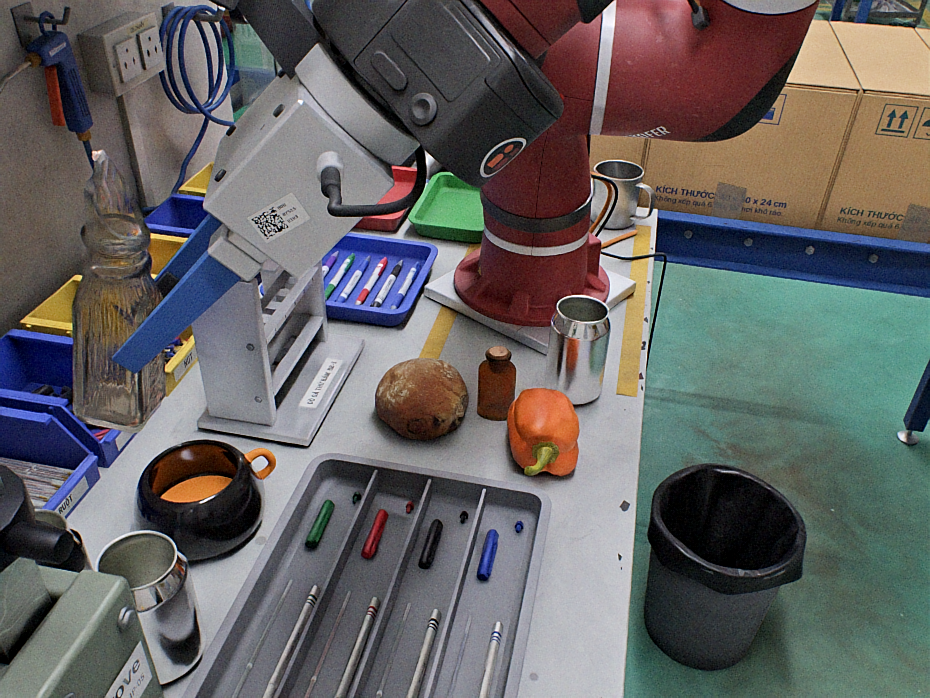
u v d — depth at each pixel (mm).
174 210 1198
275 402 914
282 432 874
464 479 805
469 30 314
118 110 1117
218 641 654
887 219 1381
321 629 696
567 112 849
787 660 1583
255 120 368
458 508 810
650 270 1202
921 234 1383
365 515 795
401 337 1049
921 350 2425
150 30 1089
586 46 811
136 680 305
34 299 1009
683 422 2135
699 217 1411
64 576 290
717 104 818
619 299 1122
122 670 294
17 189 955
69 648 266
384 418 904
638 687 1528
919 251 1345
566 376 919
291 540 765
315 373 958
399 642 687
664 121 842
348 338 1016
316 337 1005
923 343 2454
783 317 2549
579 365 906
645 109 831
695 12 771
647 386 2253
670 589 1477
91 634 273
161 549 655
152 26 1099
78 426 820
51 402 813
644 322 1091
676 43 802
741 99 814
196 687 623
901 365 2362
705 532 1628
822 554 1795
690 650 1530
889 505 1918
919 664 1586
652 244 1265
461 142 325
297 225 354
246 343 822
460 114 318
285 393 927
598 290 1097
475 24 313
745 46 772
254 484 771
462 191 1387
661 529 1432
